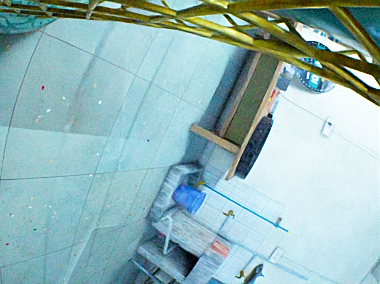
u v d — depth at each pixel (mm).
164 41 1136
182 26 250
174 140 1828
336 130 2020
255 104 2396
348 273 1778
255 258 2276
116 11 233
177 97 1546
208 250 2026
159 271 2713
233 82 2416
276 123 2296
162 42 1127
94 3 190
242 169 1826
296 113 2211
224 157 2505
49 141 811
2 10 292
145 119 1346
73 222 1160
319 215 2035
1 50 474
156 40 1080
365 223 1783
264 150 2334
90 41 762
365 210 1803
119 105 1093
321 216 2025
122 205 1583
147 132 1433
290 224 2159
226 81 2214
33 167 782
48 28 582
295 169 2188
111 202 1435
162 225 2210
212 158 2558
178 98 1564
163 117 1514
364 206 1814
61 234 1100
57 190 957
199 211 2576
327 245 1953
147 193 1859
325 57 137
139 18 241
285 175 2227
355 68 118
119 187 1441
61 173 942
